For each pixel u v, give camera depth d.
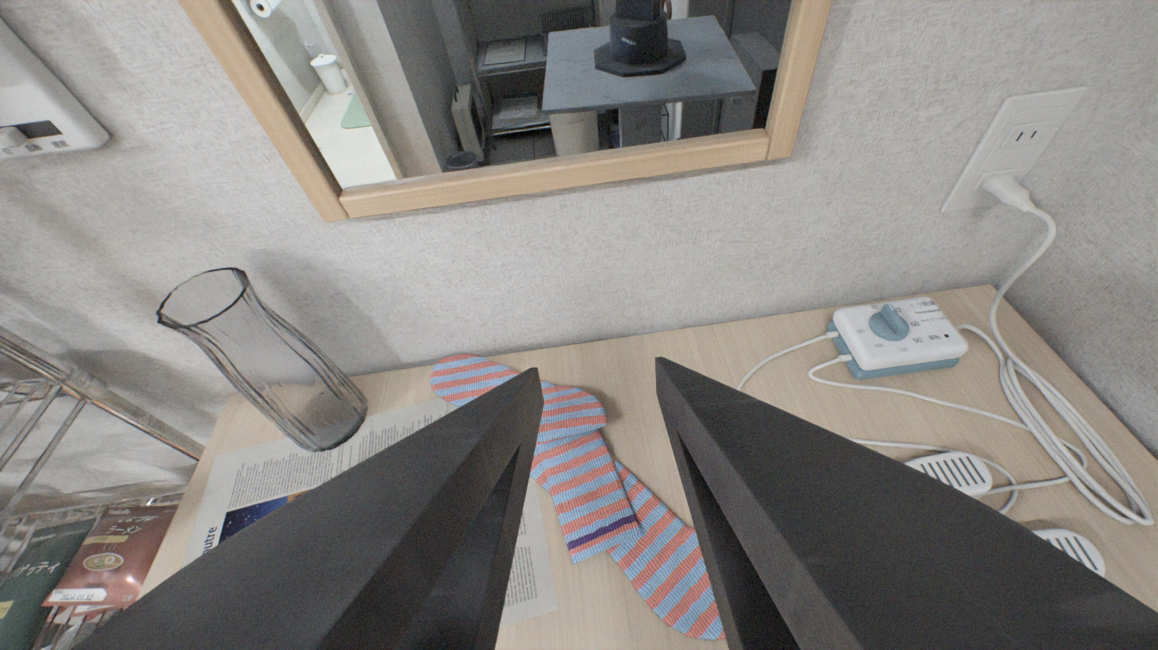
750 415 0.065
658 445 0.471
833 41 0.344
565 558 0.411
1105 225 0.461
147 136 0.338
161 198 0.375
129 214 0.382
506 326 0.544
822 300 0.576
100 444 0.631
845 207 0.467
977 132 0.418
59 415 0.573
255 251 0.424
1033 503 0.408
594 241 0.462
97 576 0.558
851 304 0.566
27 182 0.353
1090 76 0.389
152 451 0.660
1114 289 0.461
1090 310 0.486
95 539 0.583
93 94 0.314
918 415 0.468
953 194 0.463
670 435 0.092
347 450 0.497
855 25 0.337
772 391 0.499
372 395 0.540
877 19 0.336
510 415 0.080
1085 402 0.462
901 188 0.456
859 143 0.412
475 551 0.072
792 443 0.056
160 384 0.551
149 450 0.657
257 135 0.347
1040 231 0.527
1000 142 0.421
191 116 0.331
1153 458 0.423
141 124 0.331
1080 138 0.436
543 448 0.471
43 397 0.486
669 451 0.466
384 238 0.430
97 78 0.307
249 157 0.358
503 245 0.452
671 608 0.377
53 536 0.645
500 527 0.075
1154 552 0.377
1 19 0.276
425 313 0.512
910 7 0.332
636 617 0.378
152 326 0.479
